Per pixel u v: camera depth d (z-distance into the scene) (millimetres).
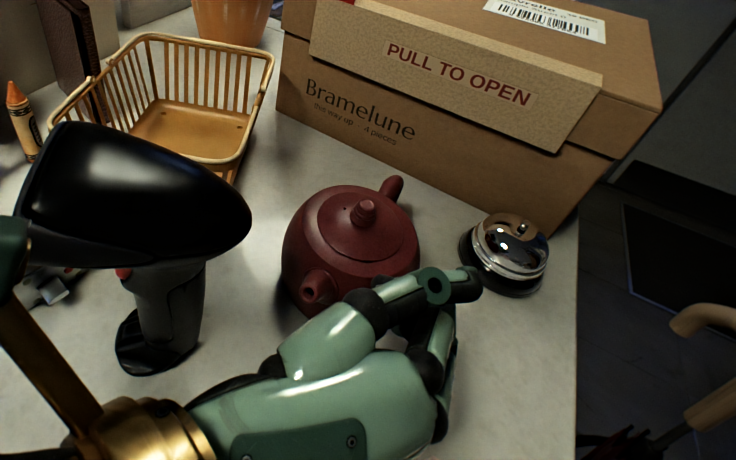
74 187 148
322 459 115
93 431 101
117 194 154
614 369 1210
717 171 1638
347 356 132
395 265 245
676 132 1646
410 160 392
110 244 149
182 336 230
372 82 375
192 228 164
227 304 279
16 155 367
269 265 306
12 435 211
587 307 1365
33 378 98
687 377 1214
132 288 197
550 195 331
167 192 164
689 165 1678
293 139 427
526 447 231
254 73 524
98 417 106
